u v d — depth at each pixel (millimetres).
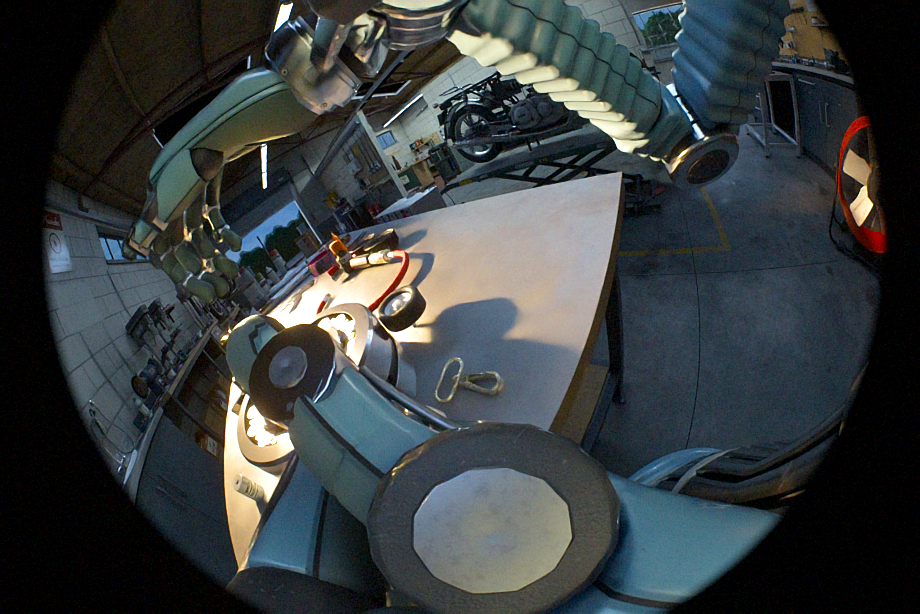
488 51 117
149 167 1297
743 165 1129
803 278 317
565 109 1672
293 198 6288
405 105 7221
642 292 1029
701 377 519
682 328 735
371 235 718
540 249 306
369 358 163
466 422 72
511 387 163
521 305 237
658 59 3385
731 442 240
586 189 385
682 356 643
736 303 602
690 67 105
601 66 113
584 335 170
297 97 88
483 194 3969
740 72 64
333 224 7266
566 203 378
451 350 227
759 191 850
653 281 1036
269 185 5436
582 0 2133
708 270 839
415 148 9460
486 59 128
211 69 1413
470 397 170
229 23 1070
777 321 368
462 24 100
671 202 1428
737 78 68
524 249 325
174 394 586
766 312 442
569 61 108
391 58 4932
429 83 4594
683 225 1186
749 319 501
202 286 106
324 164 5787
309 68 78
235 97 67
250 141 89
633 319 942
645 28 3088
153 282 1440
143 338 718
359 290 484
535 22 95
